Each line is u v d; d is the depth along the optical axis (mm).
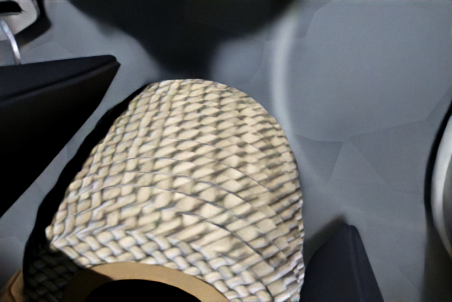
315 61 95
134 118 82
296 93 100
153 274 66
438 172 100
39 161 76
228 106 88
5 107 53
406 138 104
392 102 99
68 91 67
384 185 113
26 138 65
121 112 88
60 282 69
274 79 99
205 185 66
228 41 95
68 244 64
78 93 71
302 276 81
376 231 123
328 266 83
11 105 54
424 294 137
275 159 84
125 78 103
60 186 73
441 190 102
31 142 67
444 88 96
